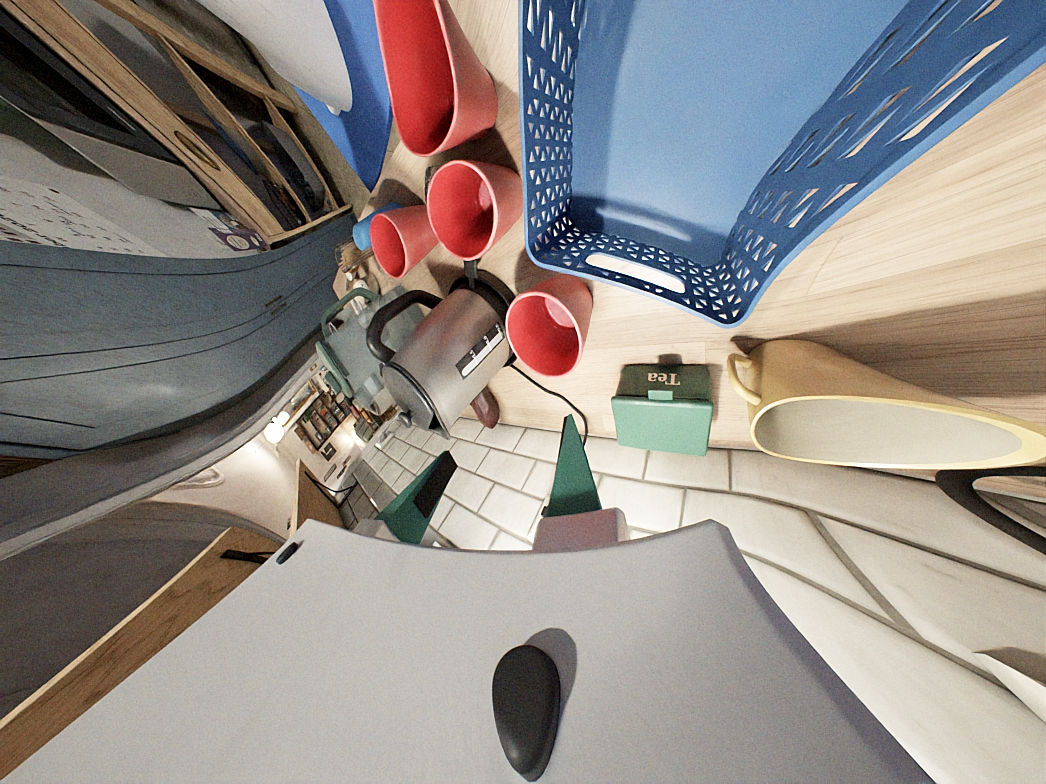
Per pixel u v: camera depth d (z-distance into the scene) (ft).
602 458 1.427
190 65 4.331
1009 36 0.271
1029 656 0.533
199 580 1.482
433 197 0.818
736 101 0.439
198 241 4.471
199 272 3.739
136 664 1.211
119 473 4.046
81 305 3.312
